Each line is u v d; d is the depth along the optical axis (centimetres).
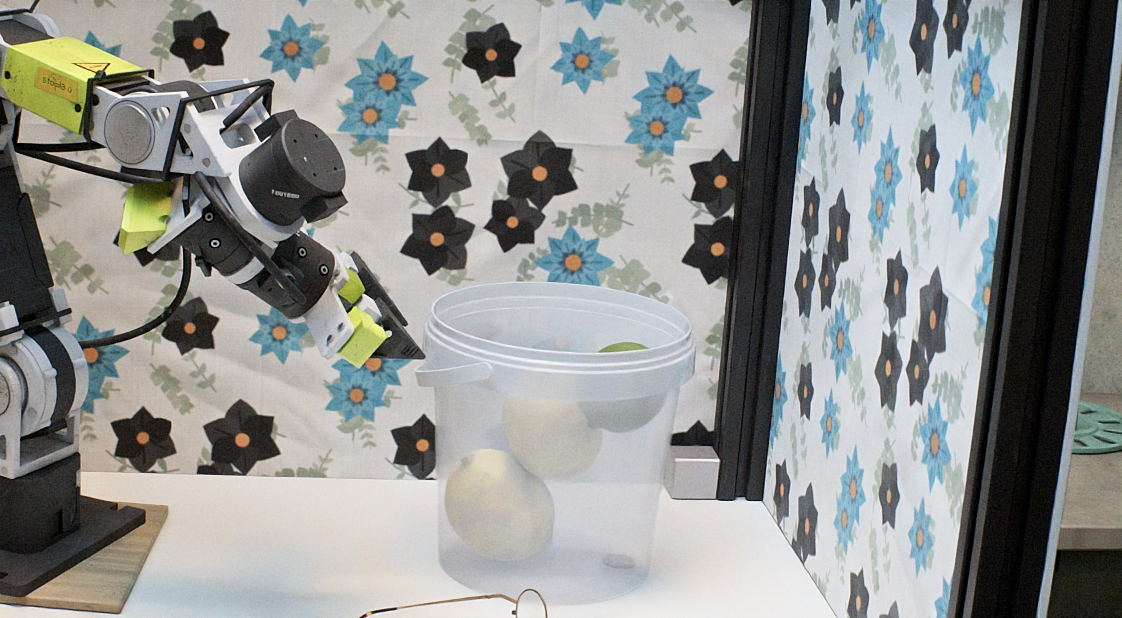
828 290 161.8
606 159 173.8
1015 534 116.3
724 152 175.0
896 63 146.1
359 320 140.0
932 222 137.7
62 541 154.9
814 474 163.9
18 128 153.3
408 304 174.8
